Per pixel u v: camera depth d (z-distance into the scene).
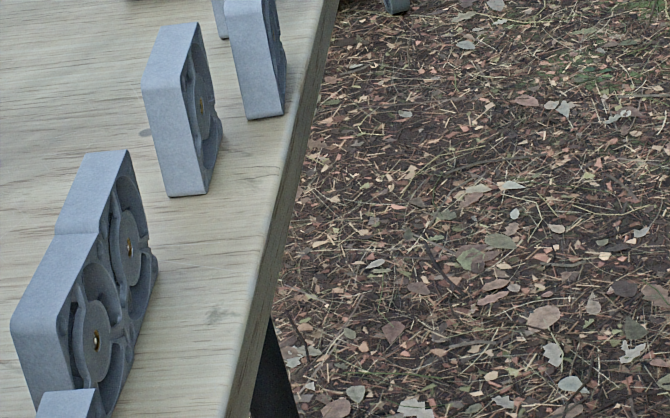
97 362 0.527
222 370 0.547
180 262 0.608
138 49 0.769
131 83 0.740
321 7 0.783
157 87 0.624
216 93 0.719
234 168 0.661
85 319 0.519
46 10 0.825
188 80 0.648
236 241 0.615
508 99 2.402
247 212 0.631
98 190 0.559
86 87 0.744
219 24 0.759
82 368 0.518
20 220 0.651
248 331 0.573
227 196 0.643
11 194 0.670
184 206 0.642
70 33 0.797
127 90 0.735
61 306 0.501
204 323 0.572
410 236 2.134
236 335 0.564
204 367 0.550
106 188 0.559
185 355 0.558
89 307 0.523
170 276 0.601
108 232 0.563
